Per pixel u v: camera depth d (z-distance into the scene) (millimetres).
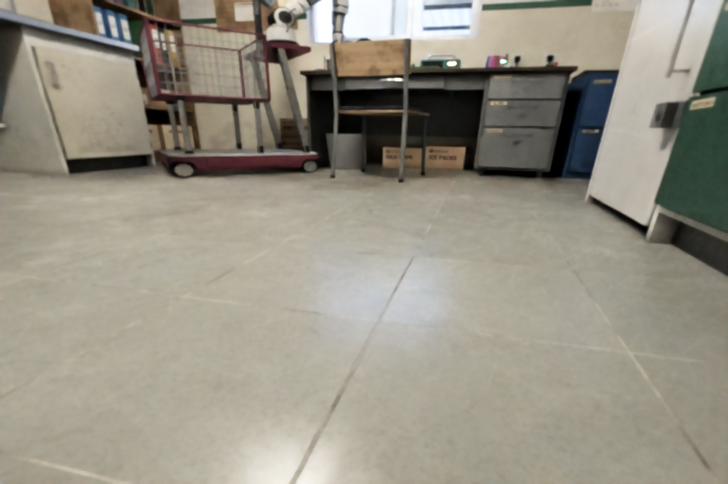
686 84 862
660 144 945
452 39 2677
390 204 1387
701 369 435
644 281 696
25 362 425
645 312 573
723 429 346
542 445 325
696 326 534
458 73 2184
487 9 2562
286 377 408
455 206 1371
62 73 1934
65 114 1975
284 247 858
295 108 2175
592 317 555
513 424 348
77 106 2027
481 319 543
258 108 2079
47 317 526
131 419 345
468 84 2201
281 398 376
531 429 342
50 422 340
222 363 430
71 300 578
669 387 403
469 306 583
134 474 291
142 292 611
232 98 1994
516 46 2607
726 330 524
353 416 354
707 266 783
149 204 1307
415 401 375
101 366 421
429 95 2808
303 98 3077
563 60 2578
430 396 382
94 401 367
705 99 752
